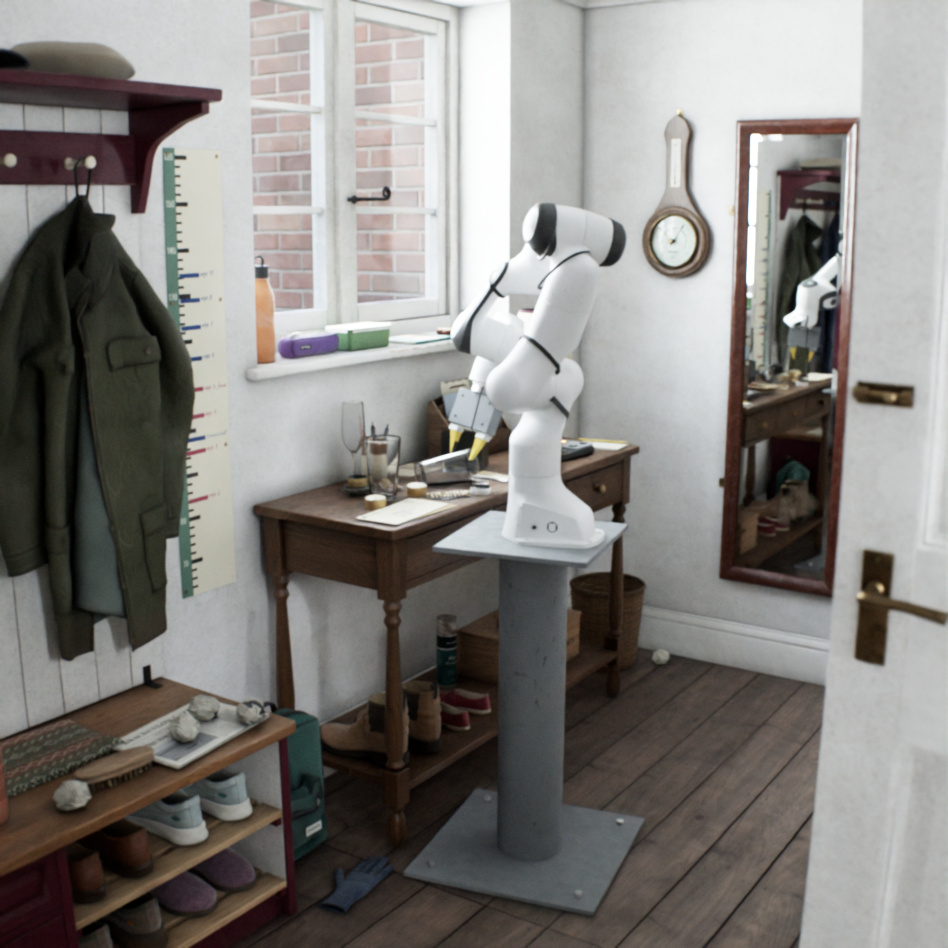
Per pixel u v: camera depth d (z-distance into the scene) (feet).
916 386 4.578
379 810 9.643
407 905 8.244
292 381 9.394
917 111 4.388
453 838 9.101
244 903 7.709
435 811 9.631
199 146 8.270
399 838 8.989
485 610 12.225
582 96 12.650
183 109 7.342
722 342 12.293
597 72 12.547
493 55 11.487
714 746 10.820
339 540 8.809
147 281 7.693
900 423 4.647
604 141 12.650
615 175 12.650
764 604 12.527
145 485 7.829
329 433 9.847
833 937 5.196
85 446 7.426
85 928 7.041
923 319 4.515
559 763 8.715
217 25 8.247
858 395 4.697
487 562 12.147
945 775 4.774
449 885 8.480
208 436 8.698
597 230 7.876
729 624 12.775
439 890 8.443
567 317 7.832
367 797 9.867
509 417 12.169
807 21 11.166
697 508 12.789
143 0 7.666
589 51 12.554
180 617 8.672
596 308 13.068
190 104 7.299
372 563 8.662
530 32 11.650
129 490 7.696
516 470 8.269
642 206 12.536
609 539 8.357
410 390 10.710
